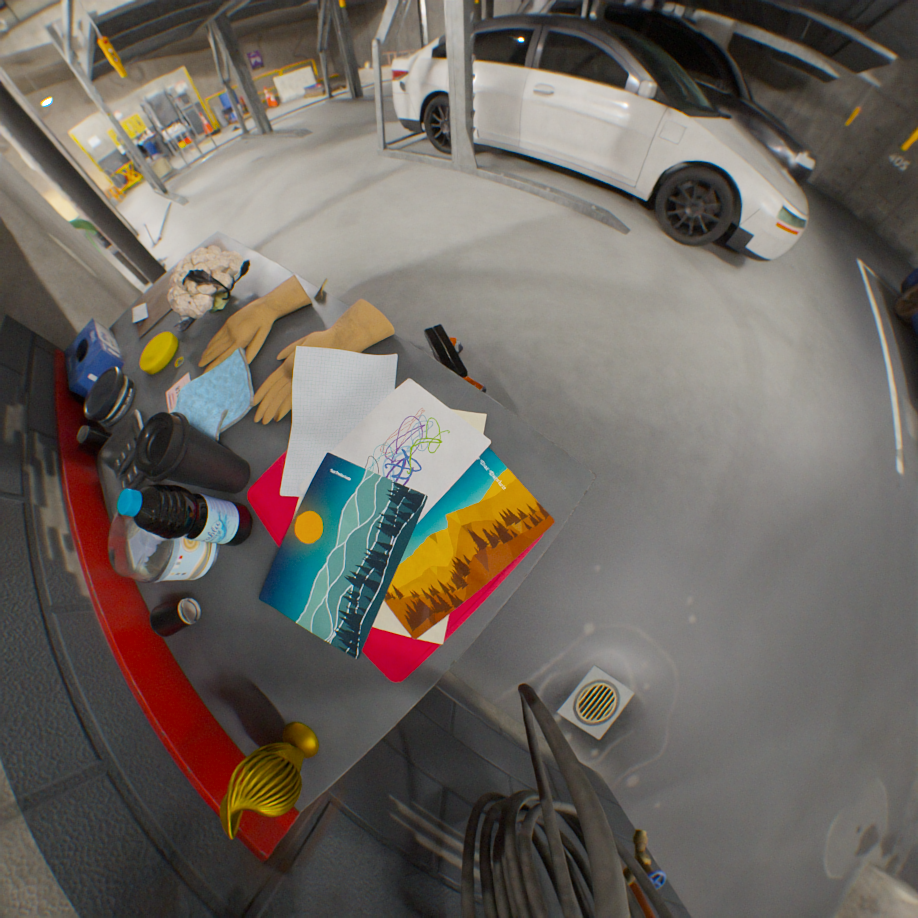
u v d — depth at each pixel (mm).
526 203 2016
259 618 293
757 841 539
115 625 224
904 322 1714
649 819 693
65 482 280
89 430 338
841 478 1159
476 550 316
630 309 1572
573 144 1733
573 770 153
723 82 1409
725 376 1408
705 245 1890
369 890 160
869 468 1164
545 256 1742
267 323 420
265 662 274
